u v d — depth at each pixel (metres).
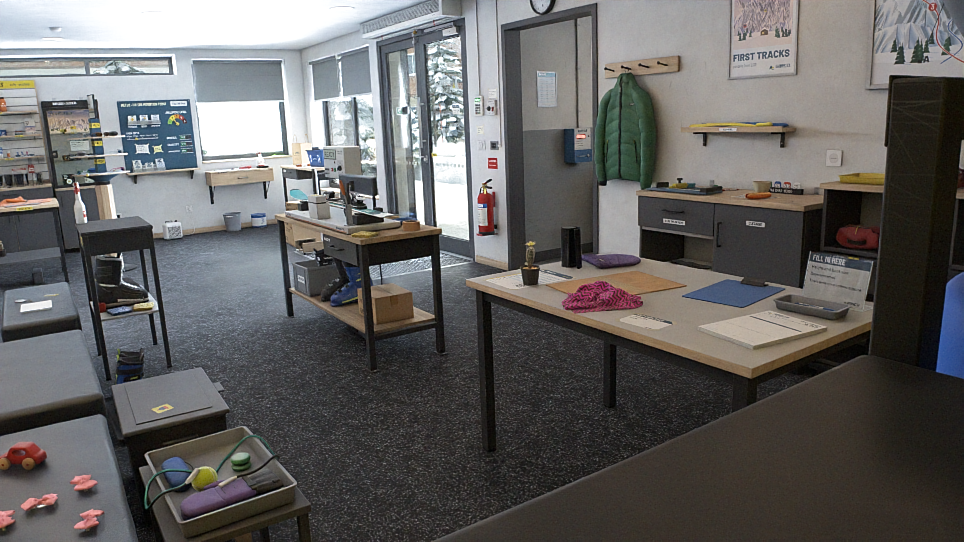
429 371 3.779
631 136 4.565
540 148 6.333
